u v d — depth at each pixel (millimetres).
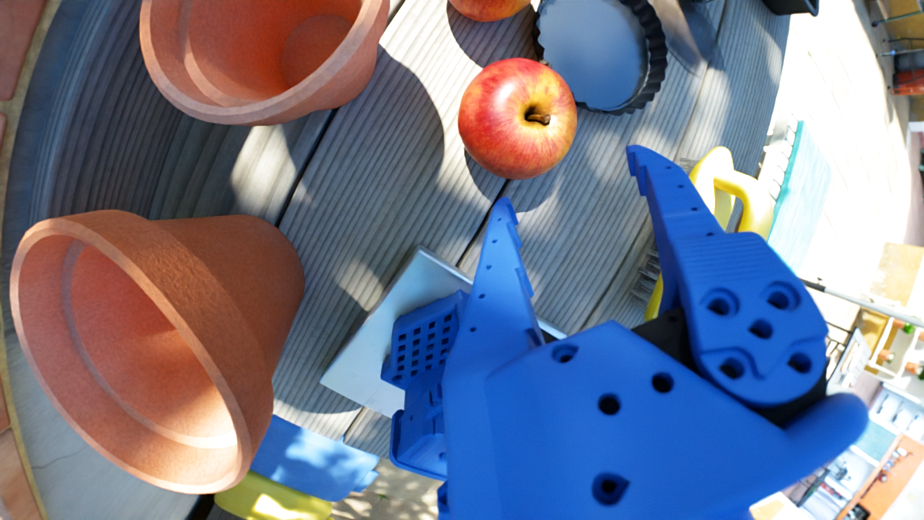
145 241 73
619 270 218
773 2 203
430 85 191
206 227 122
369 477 579
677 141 213
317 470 548
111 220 71
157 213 177
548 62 178
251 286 115
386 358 188
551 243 207
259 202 185
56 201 93
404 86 190
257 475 559
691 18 206
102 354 90
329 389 200
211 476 74
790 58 1224
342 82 101
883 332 1321
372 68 169
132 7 97
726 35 213
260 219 183
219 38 118
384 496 1149
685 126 213
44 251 65
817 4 170
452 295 184
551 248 207
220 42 119
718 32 214
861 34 1355
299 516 557
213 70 110
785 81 1225
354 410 203
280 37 165
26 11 54
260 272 130
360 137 189
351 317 197
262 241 154
